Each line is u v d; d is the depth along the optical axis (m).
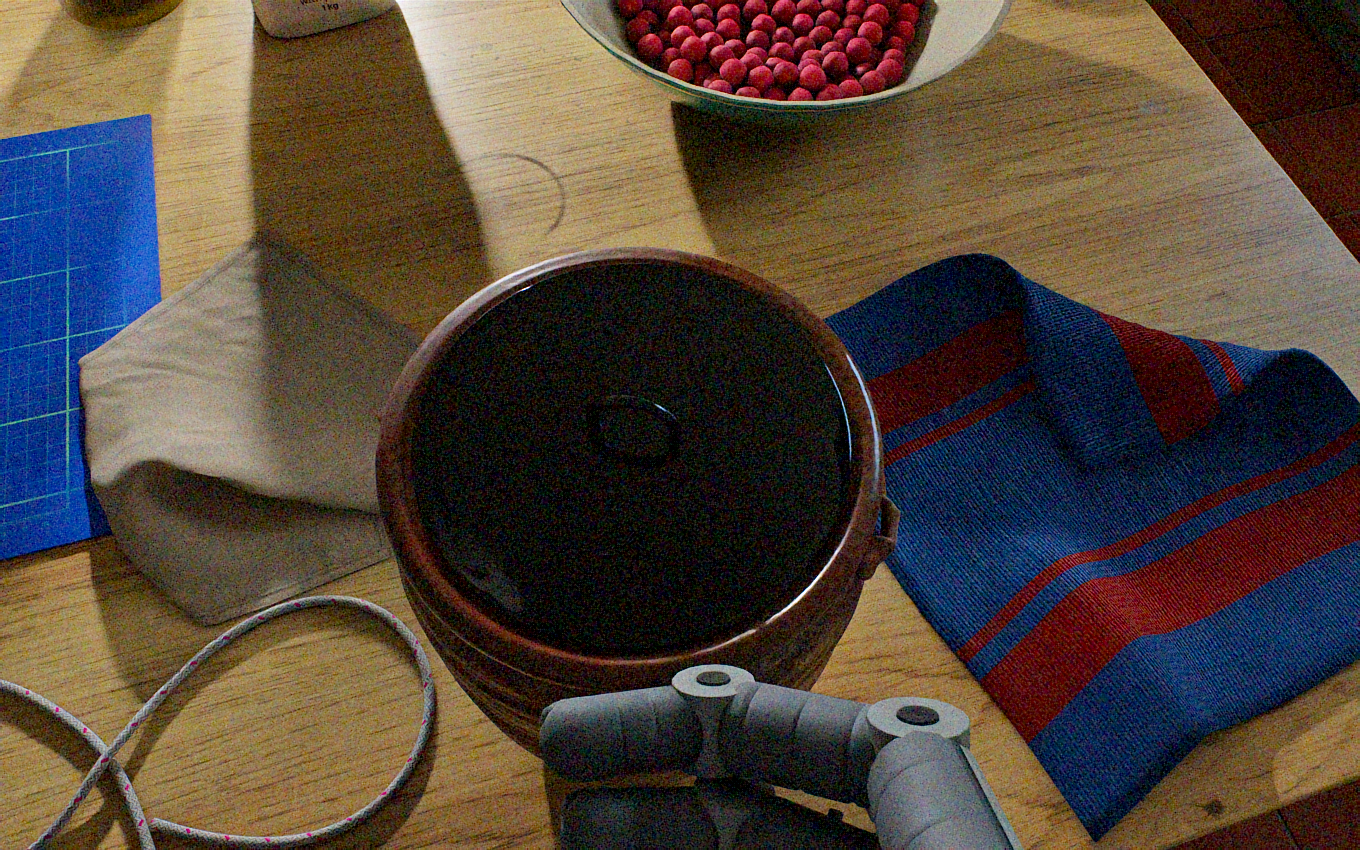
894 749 0.148
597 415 0.300
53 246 0.589
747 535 0.292
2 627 0.476
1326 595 0.507
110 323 0.563
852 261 0.610
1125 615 0.475
